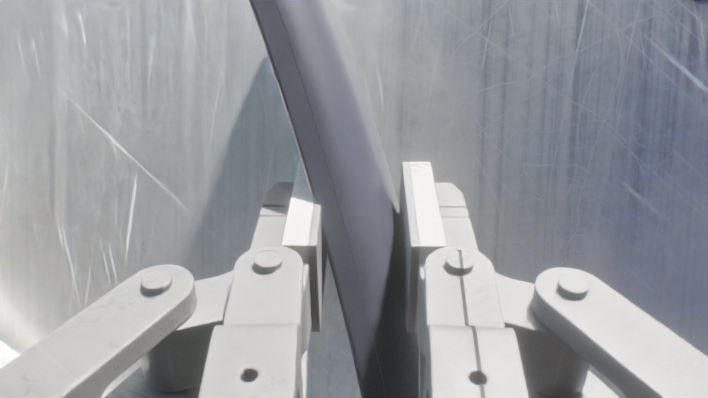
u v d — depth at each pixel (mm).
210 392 77
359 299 128
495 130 170
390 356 128
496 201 172
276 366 81
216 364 81
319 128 126
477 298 100
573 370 103
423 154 173
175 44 180
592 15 165
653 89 165
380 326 128
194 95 180
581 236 170
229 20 177
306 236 117
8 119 188
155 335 97
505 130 170
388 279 129
